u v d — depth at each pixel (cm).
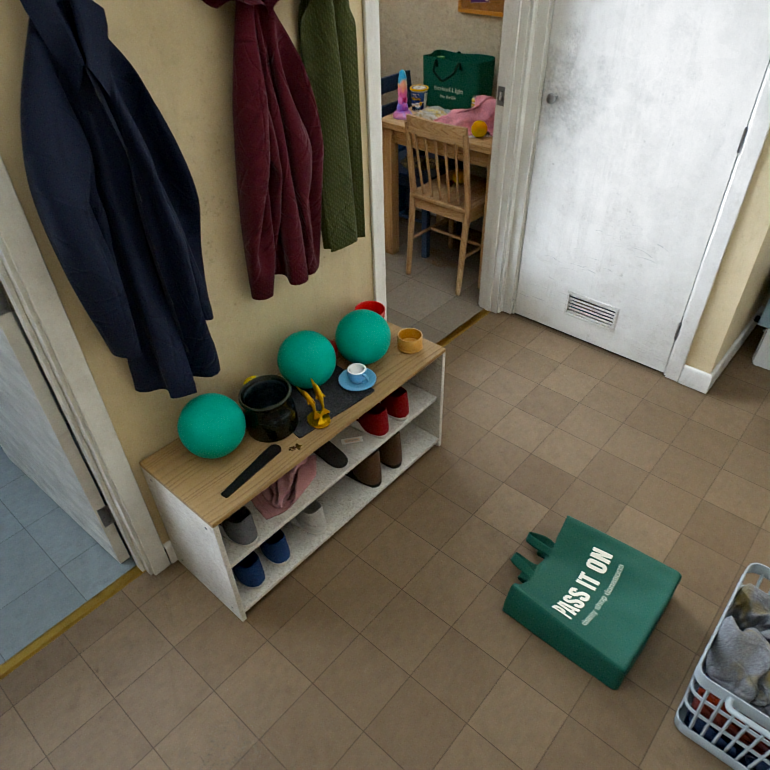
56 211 117.0
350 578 195.2
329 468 198.2
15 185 121.8
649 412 251.1
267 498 187.0
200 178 152.2
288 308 194.8
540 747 156.5
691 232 231.8
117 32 124.4
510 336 293.9
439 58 311.4
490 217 282.8
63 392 150.9
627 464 229.6
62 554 204.6
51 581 196.8
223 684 170.5
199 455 166.5
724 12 192.1
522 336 293.7
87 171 119.3
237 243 169.1
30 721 164.2
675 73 209.3
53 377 148.0
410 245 330.8
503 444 239.0
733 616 160.3
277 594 191.5
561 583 187.9
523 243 284.0
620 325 271.7
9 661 176.5
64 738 160.7
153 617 186.4
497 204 275.4
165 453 174.9
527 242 282.3
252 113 143.3
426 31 338.0
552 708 163.7
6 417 196.1
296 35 156.1
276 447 175.1
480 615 184.5
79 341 145.7
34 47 109.2
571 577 188.9
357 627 182.5
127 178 130.8
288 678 171.4
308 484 191.3
